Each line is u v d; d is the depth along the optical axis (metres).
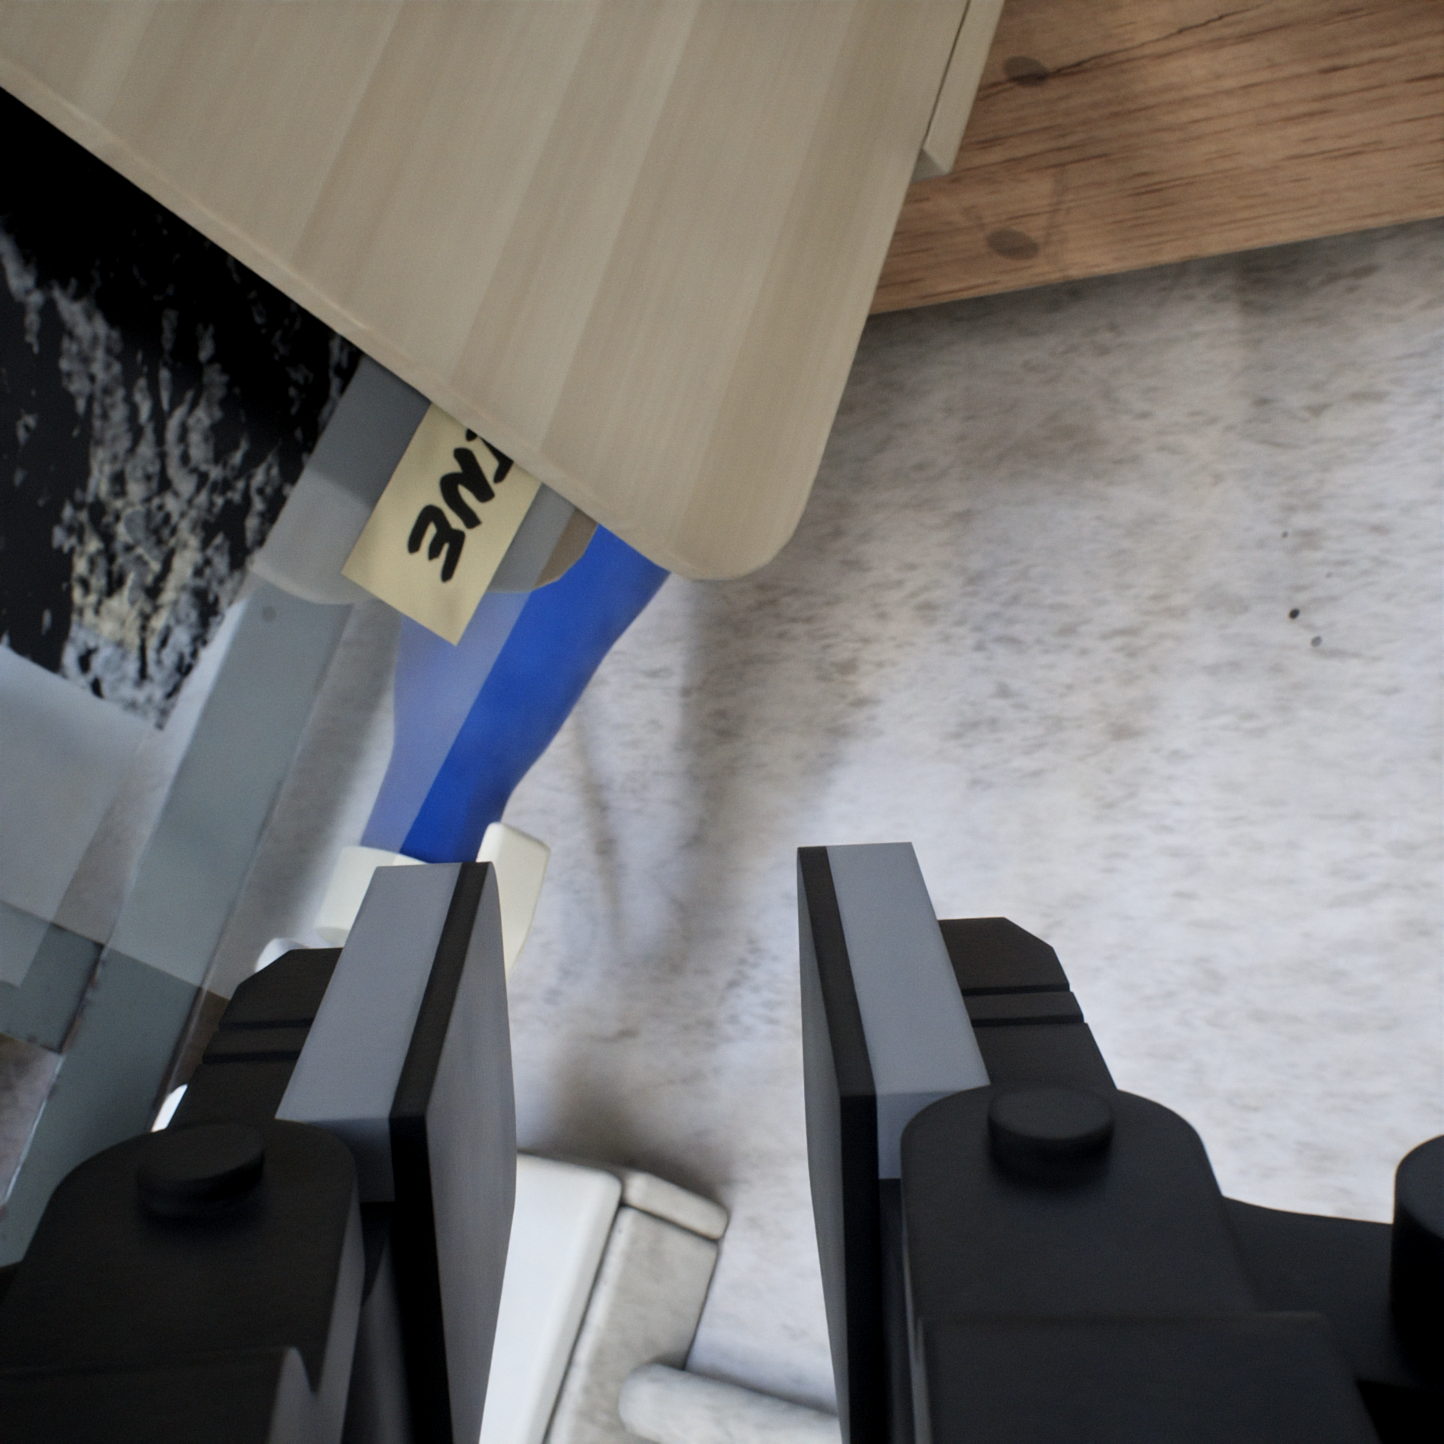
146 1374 0.064
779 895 0.525
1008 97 0.422
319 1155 0.088
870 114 0.332
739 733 0.560
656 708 0.586
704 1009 0.525
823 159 0.324
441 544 0.328
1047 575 0.514
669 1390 0.457
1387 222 0.423
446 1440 0.098
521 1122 0.549
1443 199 0.411
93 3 0.237
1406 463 0.461
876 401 0.582
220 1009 0.657
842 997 0.104
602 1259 0.467
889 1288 0.091
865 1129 0.094
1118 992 0.450
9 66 0.230
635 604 0.468
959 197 0.459
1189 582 0.485
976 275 0.485
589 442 0.290
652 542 0.299
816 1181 0.122
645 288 0.297
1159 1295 0.075
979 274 0.485
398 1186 0.094
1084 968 0.458
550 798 0.598
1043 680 0.500
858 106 0.330
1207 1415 0.059
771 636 0.568
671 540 0.301
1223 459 0.494
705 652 0.583
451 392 0.273
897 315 0.592
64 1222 0.084
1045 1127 0.084
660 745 0.578
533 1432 0.451
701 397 0.305
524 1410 0.451
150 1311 0.077
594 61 0.291
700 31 0.305
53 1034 0.588
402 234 0.267
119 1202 0.085
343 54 0.261
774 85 0.316
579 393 0.289
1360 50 0.380
